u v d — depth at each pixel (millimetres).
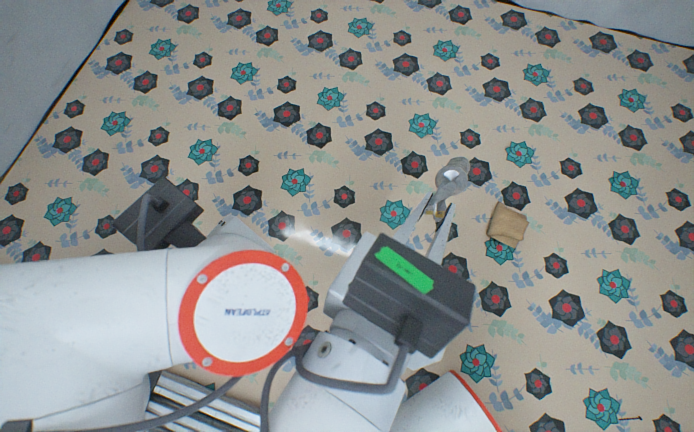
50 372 152
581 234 688
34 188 727
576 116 773
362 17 867
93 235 694
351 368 206
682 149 746
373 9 875
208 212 708
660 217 698
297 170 736
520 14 866
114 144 759
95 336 164
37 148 757
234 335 191
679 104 781
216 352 186
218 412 568
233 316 190
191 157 747
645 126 764
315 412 191
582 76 807
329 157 745
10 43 676
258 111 783
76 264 181
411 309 174
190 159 746
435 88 799
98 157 749
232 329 190
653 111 776
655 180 724
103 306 168
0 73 678
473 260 673
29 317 155
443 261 673
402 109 782
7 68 687
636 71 810
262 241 356
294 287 207
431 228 694
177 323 180
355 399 196
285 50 836
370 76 811
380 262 175
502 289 656
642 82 800
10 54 683
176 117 779
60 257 681
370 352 220
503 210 682
